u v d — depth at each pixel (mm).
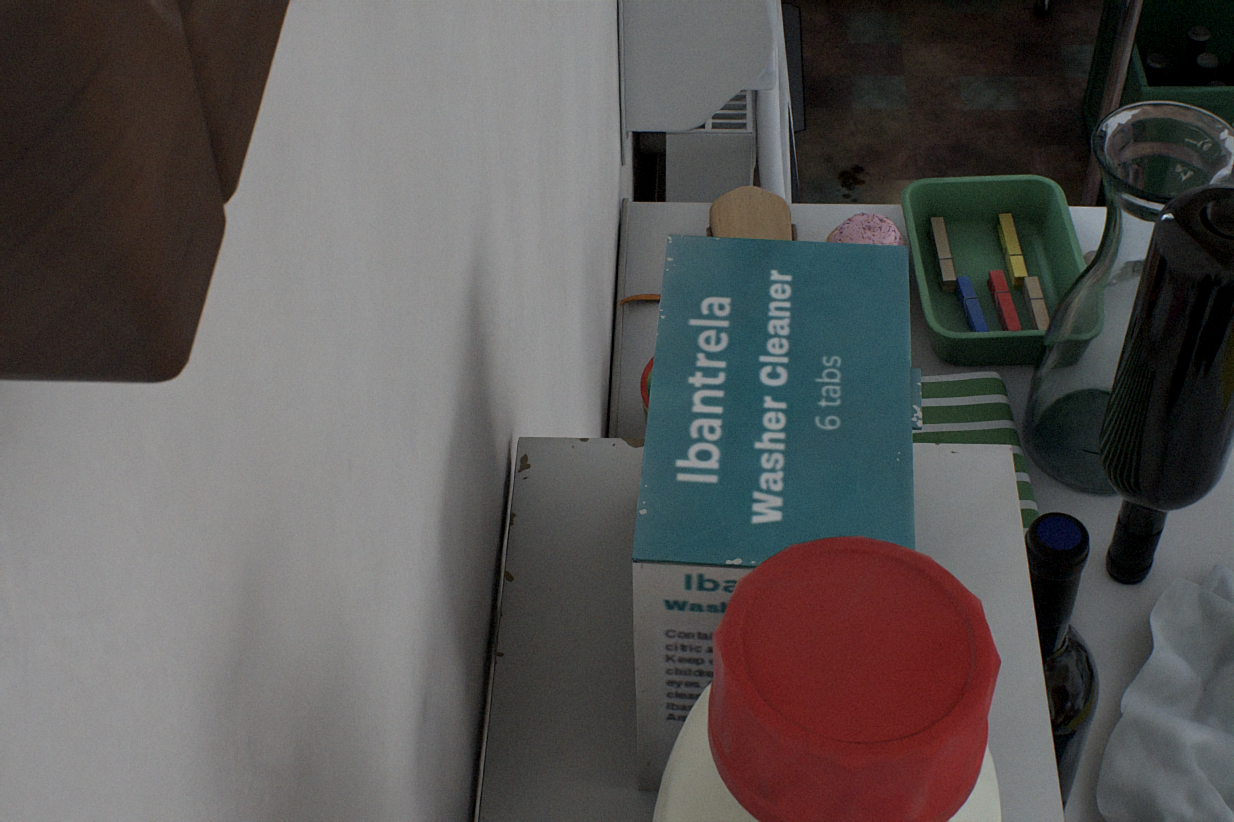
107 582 198
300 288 292
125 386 203
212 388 240
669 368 488
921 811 249
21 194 135
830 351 491
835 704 243
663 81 1410
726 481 460
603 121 1193
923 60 3056
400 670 398
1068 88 2996
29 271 141
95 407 193
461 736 505
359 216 341
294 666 292
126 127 133
